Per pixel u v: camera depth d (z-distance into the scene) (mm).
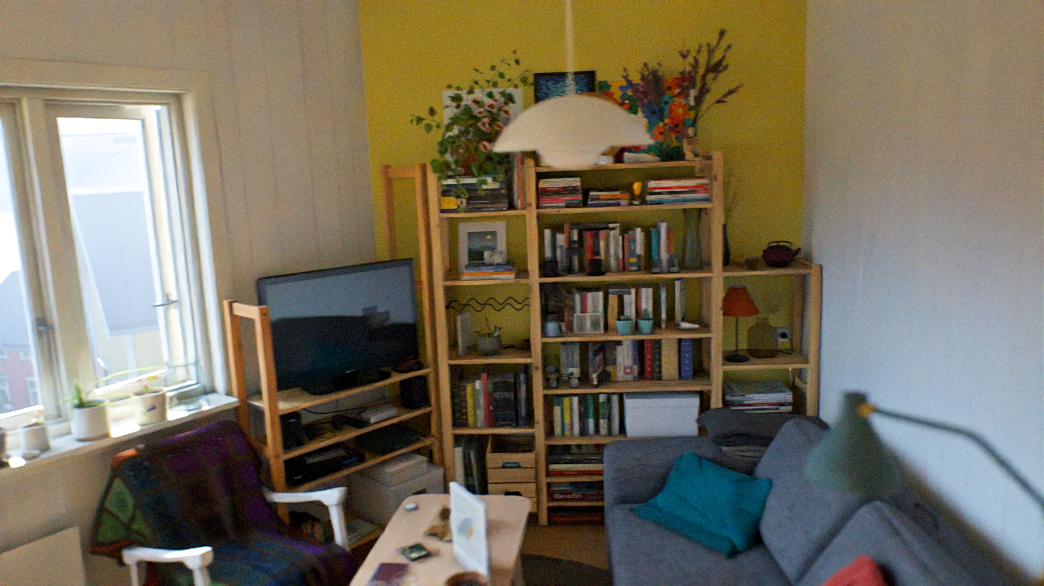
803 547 2396
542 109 1923
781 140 3755
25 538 2744
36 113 2742
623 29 3703
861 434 1298
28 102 2719
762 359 3725
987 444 1120
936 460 2516
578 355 3778
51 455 2689
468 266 3655
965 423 2326
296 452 3211
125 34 2891
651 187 3547
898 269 2753
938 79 2423
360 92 3792
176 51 3050
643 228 3860
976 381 2257
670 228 3748
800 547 2411
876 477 1273
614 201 3572
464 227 3894
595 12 3696
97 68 2809
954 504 2408
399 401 3804
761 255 3855
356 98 3775
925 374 2573
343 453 3454
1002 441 2132
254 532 2925
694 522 2823
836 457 1302
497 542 2642
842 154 3257
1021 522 2055
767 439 3059
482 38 3741
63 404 2911
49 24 2687
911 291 2657
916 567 1901
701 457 3097
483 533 2342
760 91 3721
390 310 3574
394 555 2583
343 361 3436
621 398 4016
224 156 3244
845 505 2341
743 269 3621
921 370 2601
